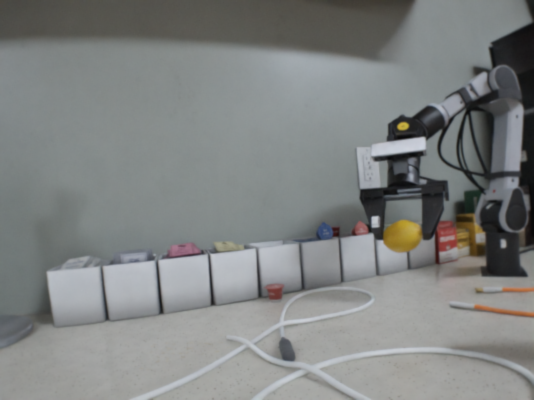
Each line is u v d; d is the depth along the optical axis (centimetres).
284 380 28.9
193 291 55.2
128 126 62.2
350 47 81.1
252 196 70.4
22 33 55.2
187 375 31.9
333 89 78.6
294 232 73.4
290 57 75.0
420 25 90.6
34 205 55.7
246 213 69.7
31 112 55.9
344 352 34.7
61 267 50.7
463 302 45.9
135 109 62.8
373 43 83.8
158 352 37.9
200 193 66.5
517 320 36.1
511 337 32.0
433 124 56.2
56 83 57.6
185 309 54.6
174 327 46.7
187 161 65.9
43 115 56.7
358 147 79.8
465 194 88.1
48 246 56.3
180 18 66.4
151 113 63.8
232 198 68.8
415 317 42.6
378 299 52.5
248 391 28.3
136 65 63.0
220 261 56.9
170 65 65.4
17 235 54.4
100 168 60.1
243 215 69.5
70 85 58.5
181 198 65.2
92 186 59.5
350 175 79.2
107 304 50.4
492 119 93.3
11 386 27.8
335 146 78.1
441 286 55.8
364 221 80.1
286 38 74.9
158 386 29.7
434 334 36.3
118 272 51.0
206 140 67.4
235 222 68.8
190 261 55.1
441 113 56.2
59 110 57.8
